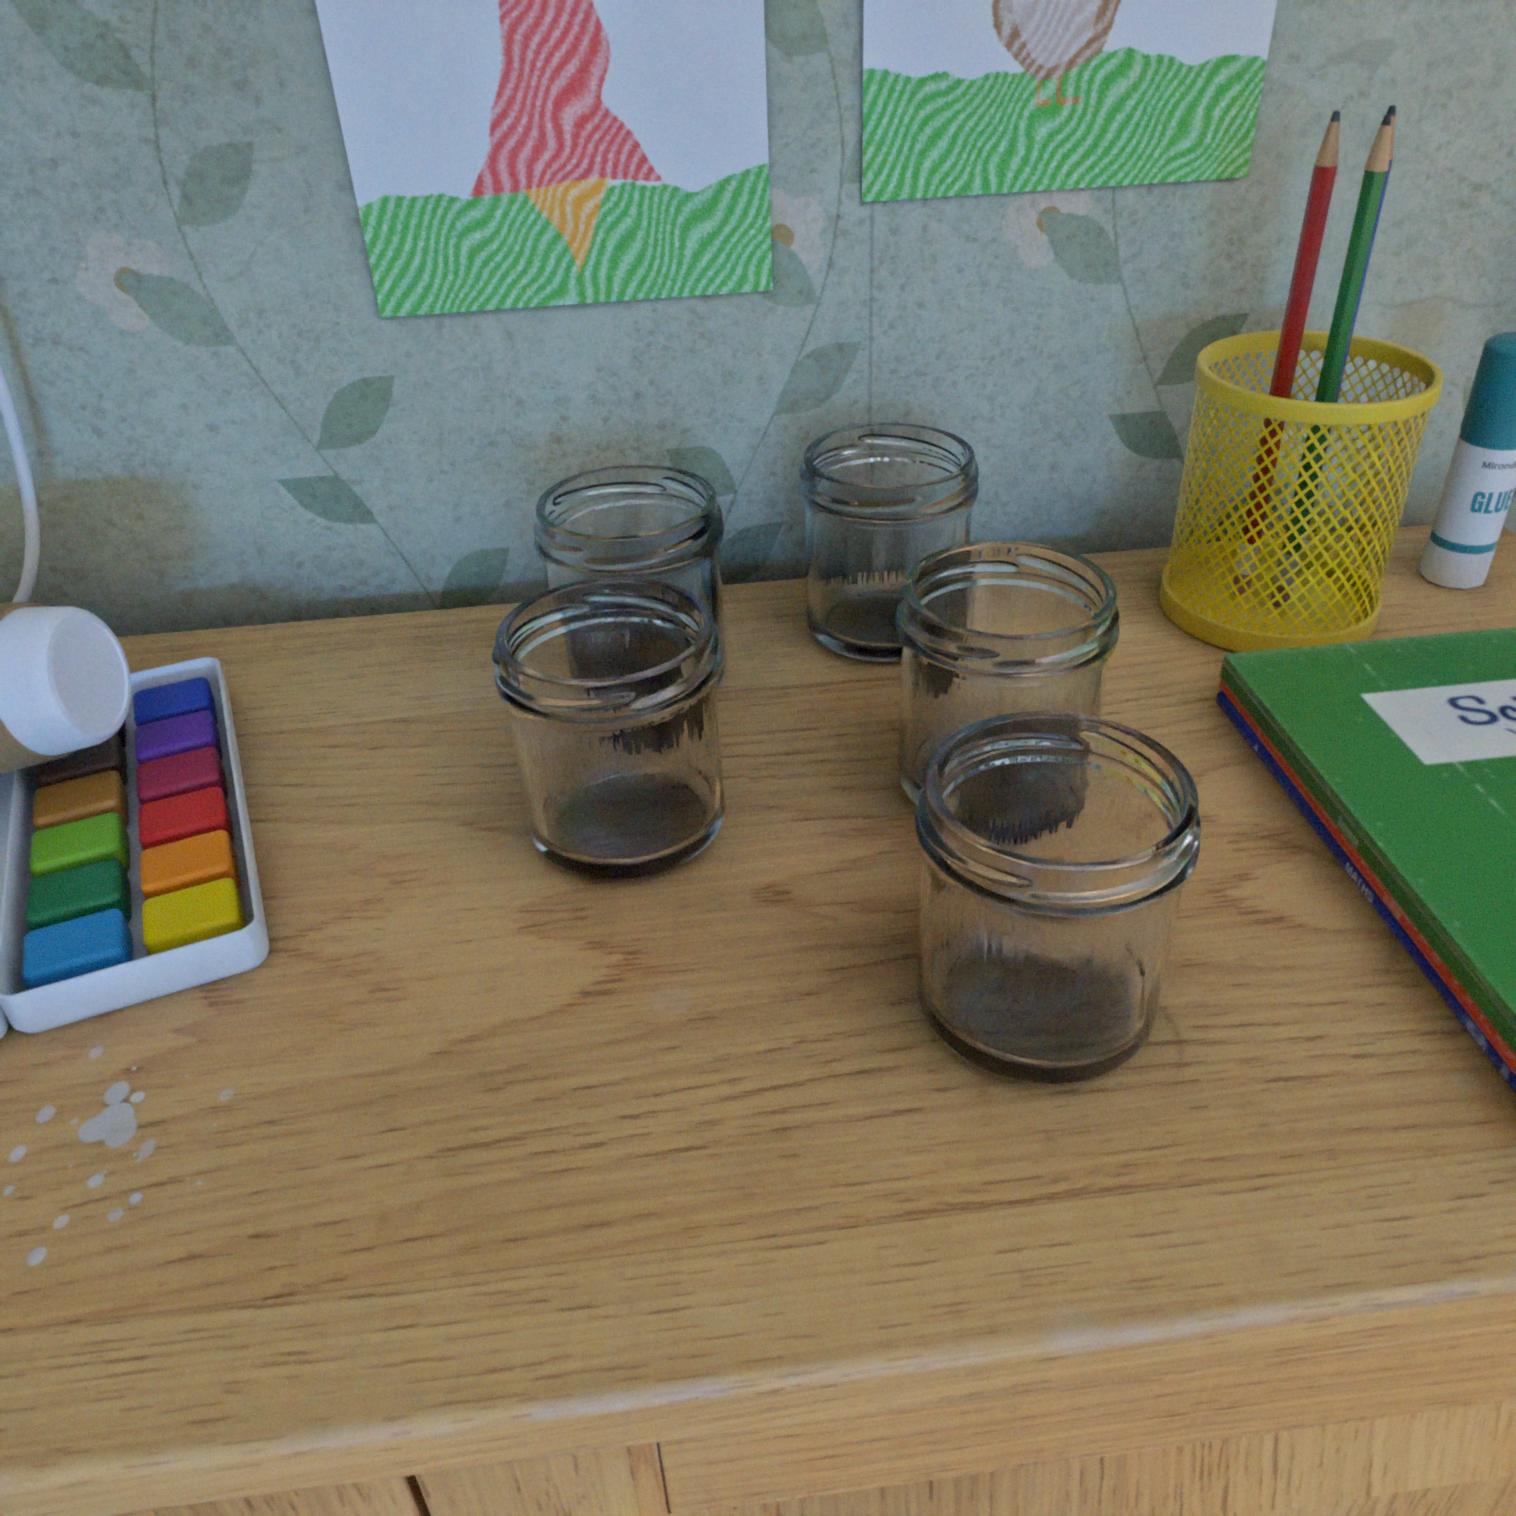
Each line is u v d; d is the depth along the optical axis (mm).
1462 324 537
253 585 543
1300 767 400
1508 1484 358
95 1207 300
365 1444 255
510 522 540
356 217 466
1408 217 509
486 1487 293
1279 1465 343
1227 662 444
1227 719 447
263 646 514
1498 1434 348
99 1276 285
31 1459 252
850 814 411
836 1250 283
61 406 492
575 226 474
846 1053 329
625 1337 268
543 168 462
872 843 399
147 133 443
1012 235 496
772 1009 343
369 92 442
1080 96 468
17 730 387
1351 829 373
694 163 466
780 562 565
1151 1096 315
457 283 481
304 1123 317
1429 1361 310
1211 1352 272
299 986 357
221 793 411
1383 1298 270
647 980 354
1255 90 474
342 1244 289
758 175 471
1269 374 540
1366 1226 283
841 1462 306
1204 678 469
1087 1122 309
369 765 443
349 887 391
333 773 440
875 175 476
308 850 406
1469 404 485
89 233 459
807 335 509
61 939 355
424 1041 338
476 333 494
